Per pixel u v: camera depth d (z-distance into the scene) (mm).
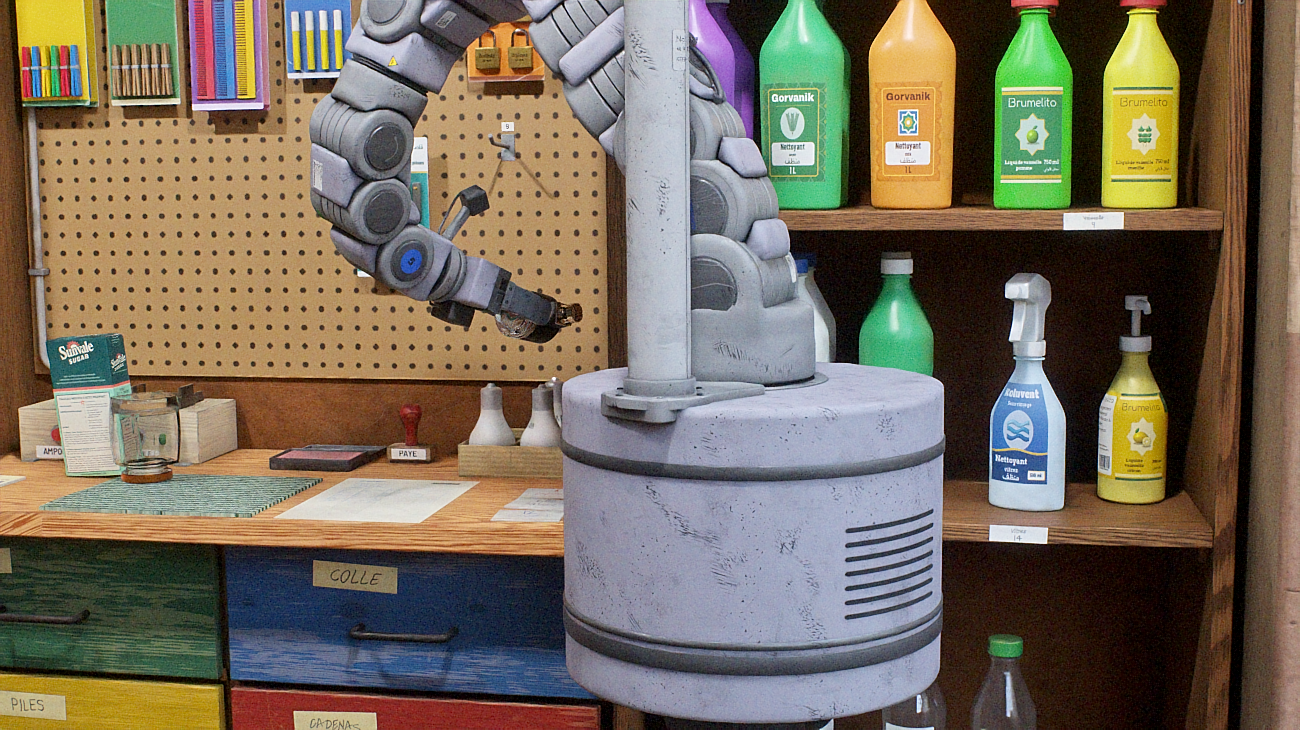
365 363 2213
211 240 2232
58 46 2196
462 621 1846
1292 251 1535
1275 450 1592
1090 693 2099
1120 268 2030
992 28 2023
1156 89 1742
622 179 1771
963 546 2106
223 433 2214
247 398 2259
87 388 2035
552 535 1743
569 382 1491
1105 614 2083
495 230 2159
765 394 1398
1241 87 1645
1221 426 1688
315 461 2090
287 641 1887
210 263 2237
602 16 1471
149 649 1921
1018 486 1808
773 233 1461
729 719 1347
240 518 1811
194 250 2239
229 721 1932
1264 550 1639
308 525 1792
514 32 2090
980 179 2048
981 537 1751
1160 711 2085
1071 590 2088
